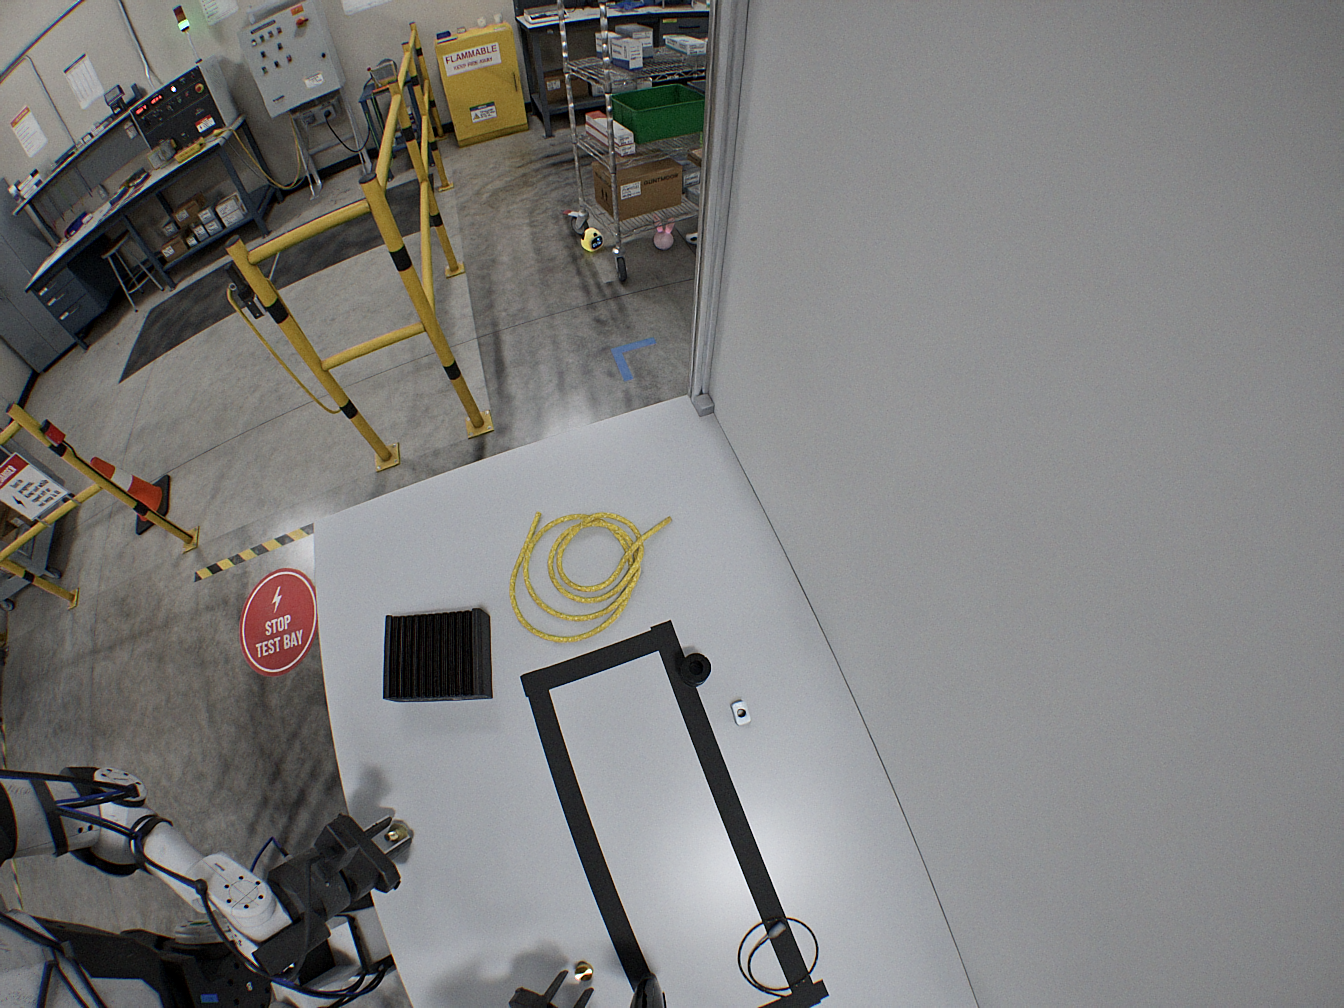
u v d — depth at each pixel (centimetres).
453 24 259.9
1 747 94.5
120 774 33.0
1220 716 14.9
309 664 143.0
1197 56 7.5
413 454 183.0
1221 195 10.0
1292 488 10.5
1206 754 15.6
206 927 32.2
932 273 30.6
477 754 63.0
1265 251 9.0
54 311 195.9
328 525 79.5
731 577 75.9
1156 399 17.4
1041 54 14.8
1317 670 9.0
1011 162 20.4
